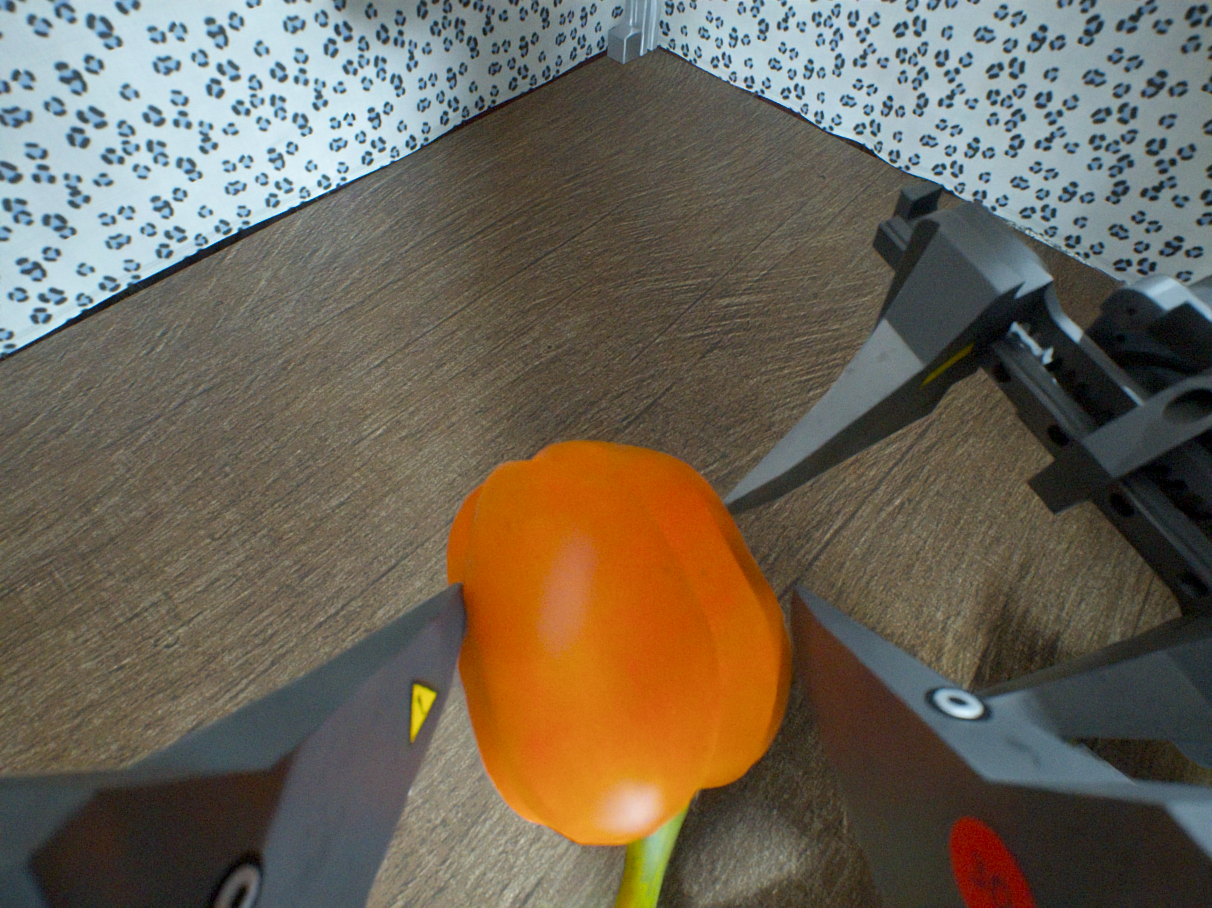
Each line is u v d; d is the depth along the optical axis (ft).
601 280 1.637
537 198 1.801
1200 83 1.424
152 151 1.387
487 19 1.827
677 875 0.952
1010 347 0.487
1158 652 0.354
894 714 0.273
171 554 1.169
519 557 0.362
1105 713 0.352
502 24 1.873
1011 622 1.204
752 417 1.428
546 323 1.543
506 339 1.506
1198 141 1.483
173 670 1.061
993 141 1.778
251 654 1.083
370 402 1.382
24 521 1.185
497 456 1.329
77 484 1.232
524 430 1.369
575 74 2.180
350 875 0.274
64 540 1.170
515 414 1.390
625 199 1.825
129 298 1.499
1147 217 1.640
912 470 1.379
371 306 1.535
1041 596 1.237
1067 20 1.505
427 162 1.858
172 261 1.562
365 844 0.285
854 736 0.310
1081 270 1.786
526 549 0.364
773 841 0.984
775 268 1.706
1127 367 0.457
